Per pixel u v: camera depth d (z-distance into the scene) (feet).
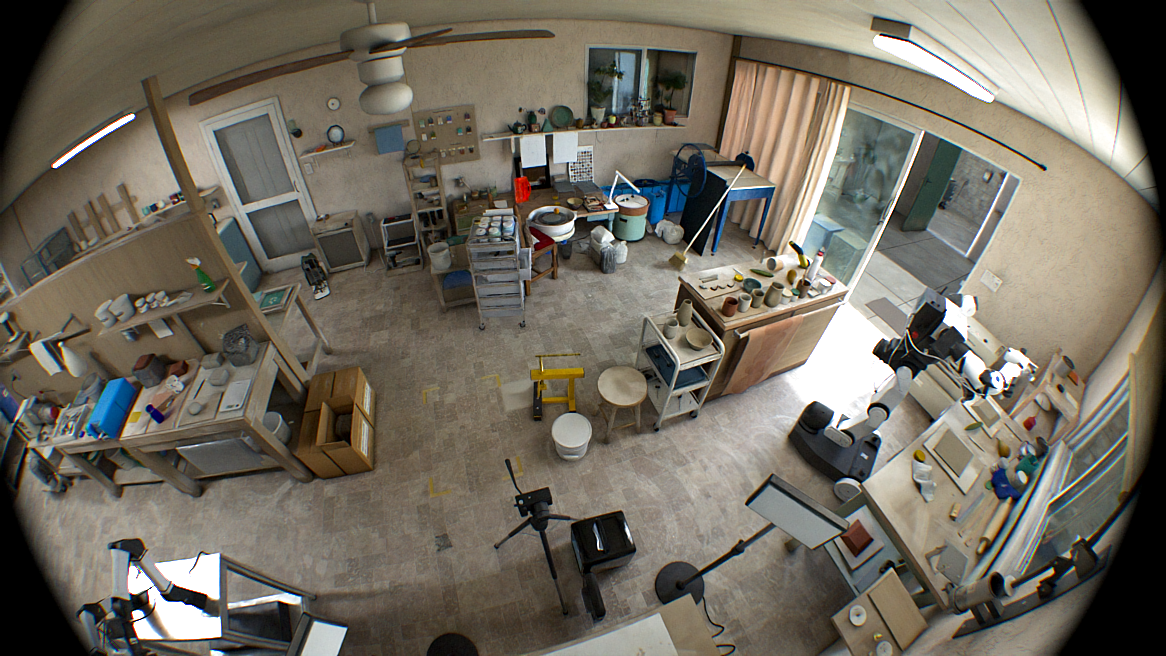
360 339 10.227
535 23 10.802
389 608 5.054
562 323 10.870
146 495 5.487
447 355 9.830
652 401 8.087
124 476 5.381
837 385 8.931
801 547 5.847
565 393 8.928
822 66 9.667
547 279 12.564
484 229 8.884
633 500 6.862
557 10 7.908
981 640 1.472
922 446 4.394
